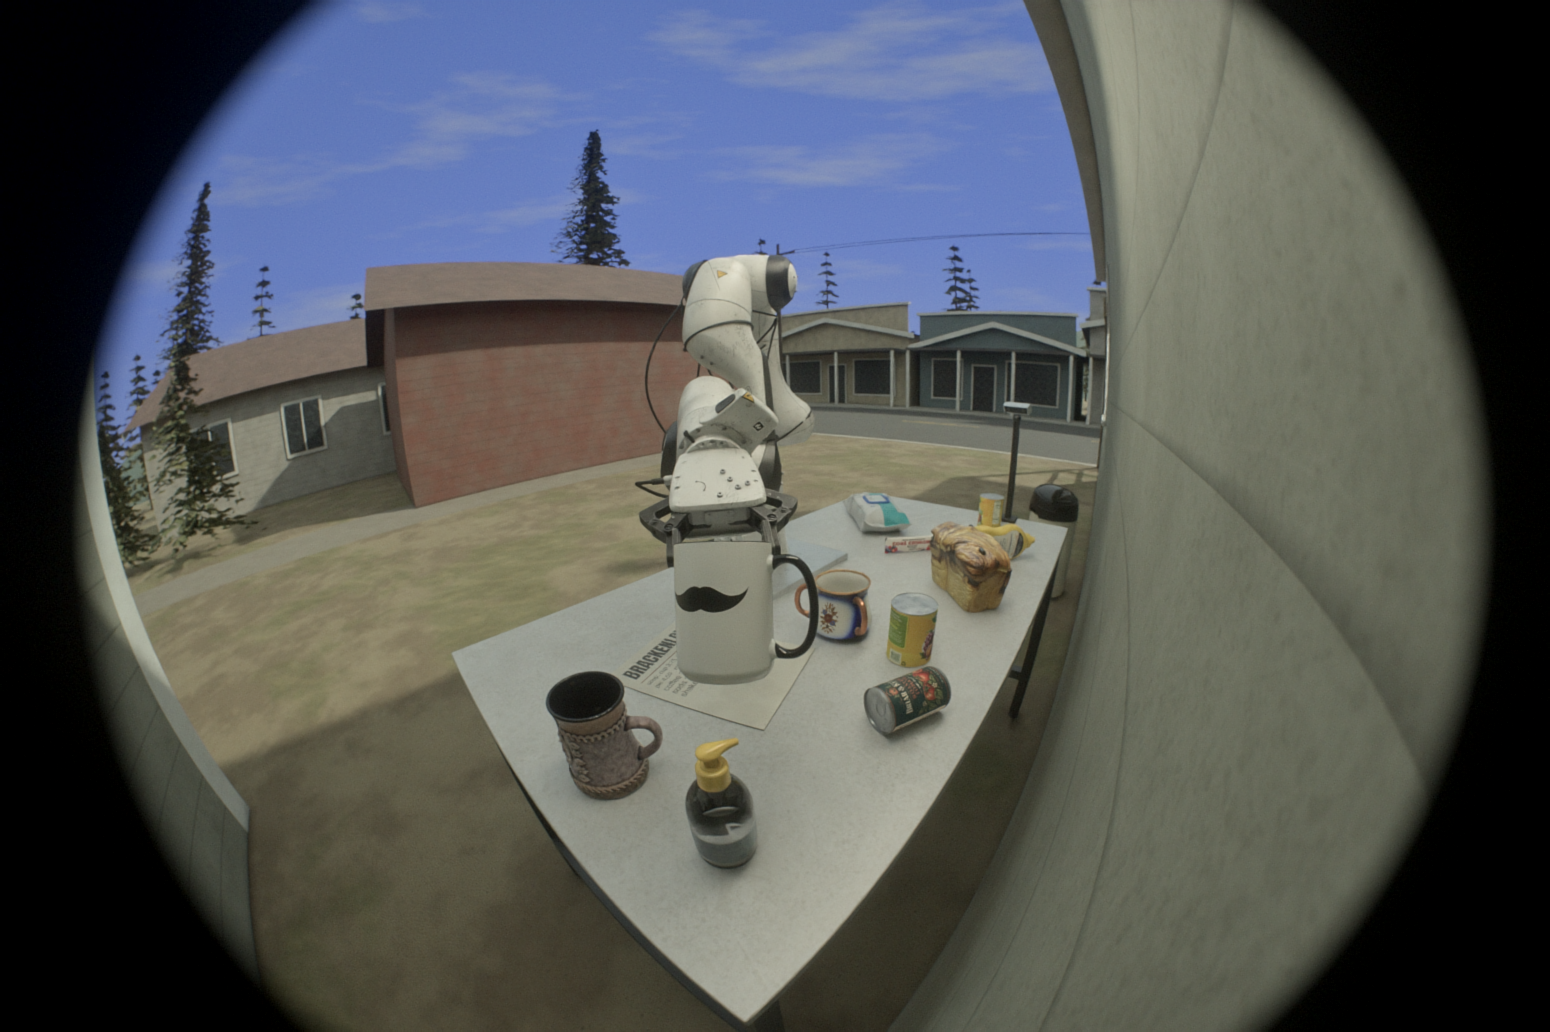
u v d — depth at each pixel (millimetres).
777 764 498
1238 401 103
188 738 438
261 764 836
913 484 5308
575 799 424
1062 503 2265
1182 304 189
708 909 307
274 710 1149
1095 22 216
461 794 1106
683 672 356
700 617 347
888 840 381
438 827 948
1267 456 78
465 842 927
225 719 926
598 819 401
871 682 650
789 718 580
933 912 818
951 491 4956
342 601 2325
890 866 358
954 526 917
